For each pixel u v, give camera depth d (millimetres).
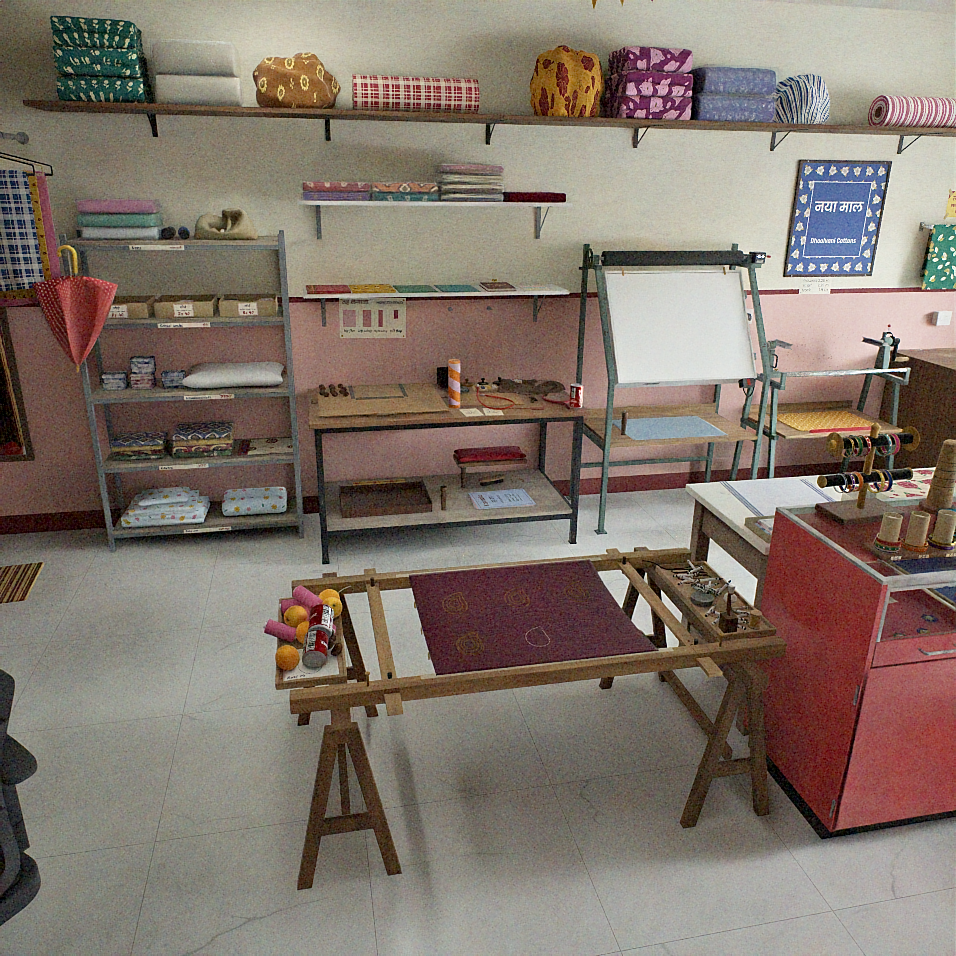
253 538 4343
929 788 2349
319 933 2081
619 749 2770
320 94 3682
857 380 5139
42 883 2216
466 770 2662
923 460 4891
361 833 2400
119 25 3396
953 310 5109
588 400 4795
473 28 3976
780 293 4817
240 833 2394
